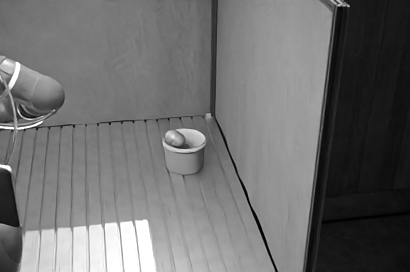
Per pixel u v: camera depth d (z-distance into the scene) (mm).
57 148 2493
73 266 1890
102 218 2118
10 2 2363
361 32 2759
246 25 2031
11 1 2362
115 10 2451
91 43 2497
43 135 2583
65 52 2500
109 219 2094
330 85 1273
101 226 2061
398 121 3047
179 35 2548
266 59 1833
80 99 2610
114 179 2325
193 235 2025
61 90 1751
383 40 2799
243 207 2160
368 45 2803
